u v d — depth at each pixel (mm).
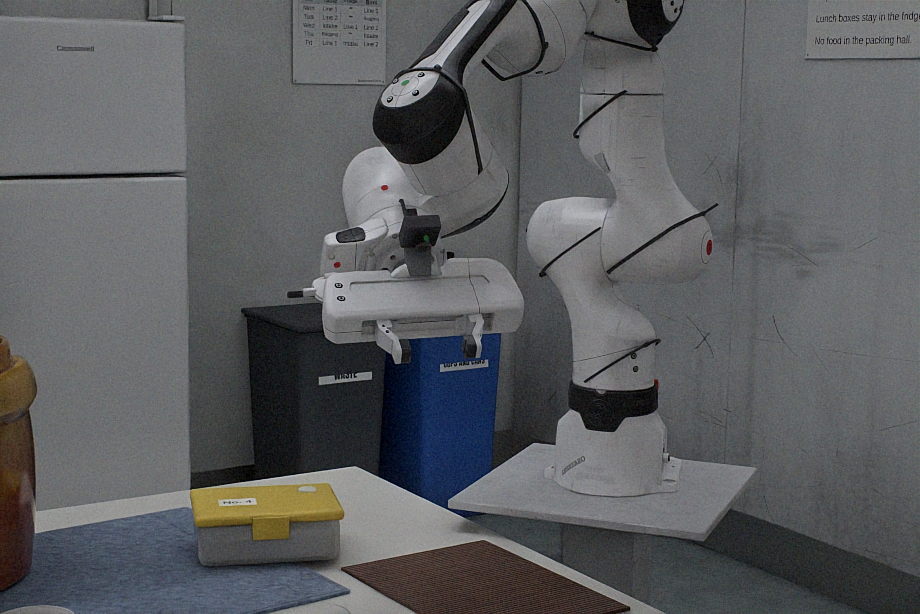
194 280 4373
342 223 4613
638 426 1967
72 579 1716
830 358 3825
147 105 3555
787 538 3996
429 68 1530
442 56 1556
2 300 3432
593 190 4616
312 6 4449
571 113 4685
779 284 3962
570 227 1953
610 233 1923
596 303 1957
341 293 1458
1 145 3382
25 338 3473
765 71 3952
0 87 3363
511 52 1657
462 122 1523
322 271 1522
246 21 4348
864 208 3694
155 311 3638
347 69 4541
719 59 4098
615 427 1956
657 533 1834
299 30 4437
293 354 4154
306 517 1768
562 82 4713
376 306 1448
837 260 3782
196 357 4411
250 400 4527
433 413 4391
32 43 3388
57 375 3527
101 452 3613
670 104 4283
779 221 3946
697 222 1901
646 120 1904
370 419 4276
